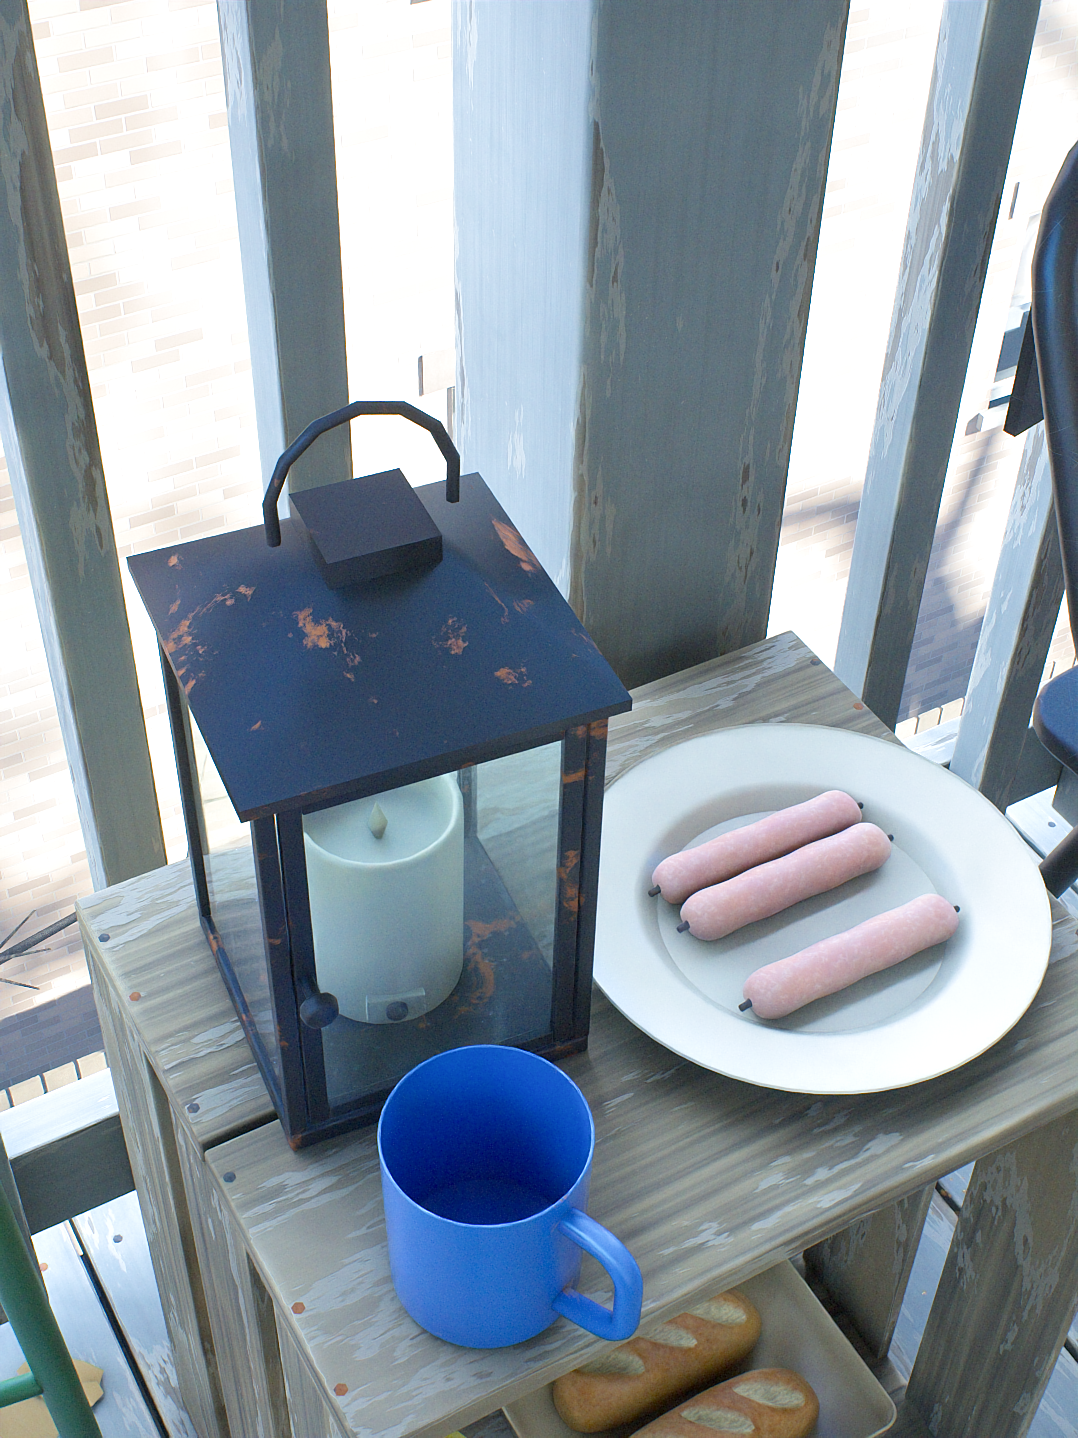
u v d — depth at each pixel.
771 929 0.936
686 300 0.962
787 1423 1.234
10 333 0.823
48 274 0.815
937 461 1.193
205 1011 0.900
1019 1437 1.166
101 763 1.000
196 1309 1.063
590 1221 0.730
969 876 0.948
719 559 1.097
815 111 0.928
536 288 0.970
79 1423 1.128
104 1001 0.967
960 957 0.916
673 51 0.865
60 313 0.829
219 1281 0.936
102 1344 1.321
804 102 0.922
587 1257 0.812
